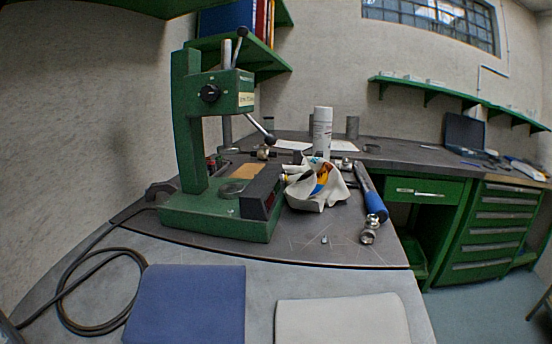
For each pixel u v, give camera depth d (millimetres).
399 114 1343
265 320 209
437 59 1131
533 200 774
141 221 374
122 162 401
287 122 1483
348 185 558
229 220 335
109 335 137
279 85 1388
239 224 335
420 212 1558
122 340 135
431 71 1178
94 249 265
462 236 969
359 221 411
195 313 201
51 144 195
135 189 454
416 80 1078
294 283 266
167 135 568
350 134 1236
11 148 98
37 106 143
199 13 552
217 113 316
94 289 189
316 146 733
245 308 223
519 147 1199
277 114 1470
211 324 192
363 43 1193
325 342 170
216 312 207
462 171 804
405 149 1071
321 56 1273
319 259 311
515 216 826
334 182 486
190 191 401
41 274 151
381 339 173
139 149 457
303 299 229
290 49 1279
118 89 346
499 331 675
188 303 209
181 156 374
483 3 820
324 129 703
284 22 1114
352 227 392
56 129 202
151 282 213
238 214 342
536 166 987
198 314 200
